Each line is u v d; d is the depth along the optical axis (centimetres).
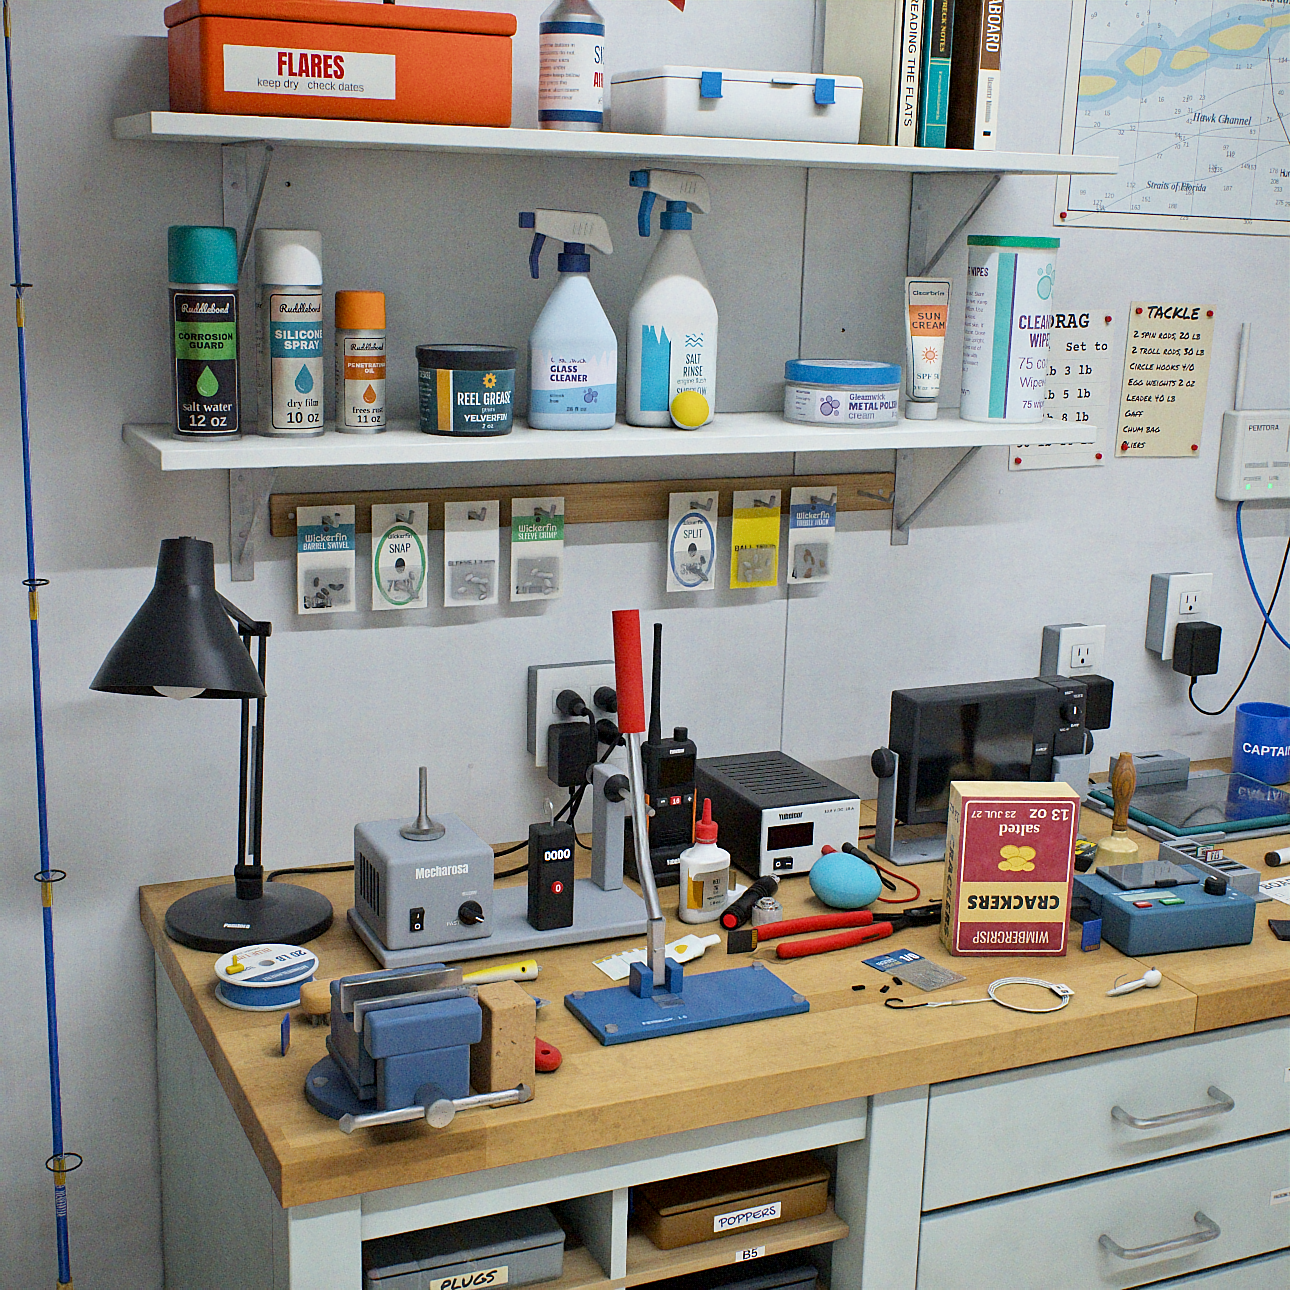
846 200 219.2
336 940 188.3
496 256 203.2
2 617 190.0
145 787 200.0
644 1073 161.3
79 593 192.7
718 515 219.6
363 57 172.9
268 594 200.9
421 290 200.5
